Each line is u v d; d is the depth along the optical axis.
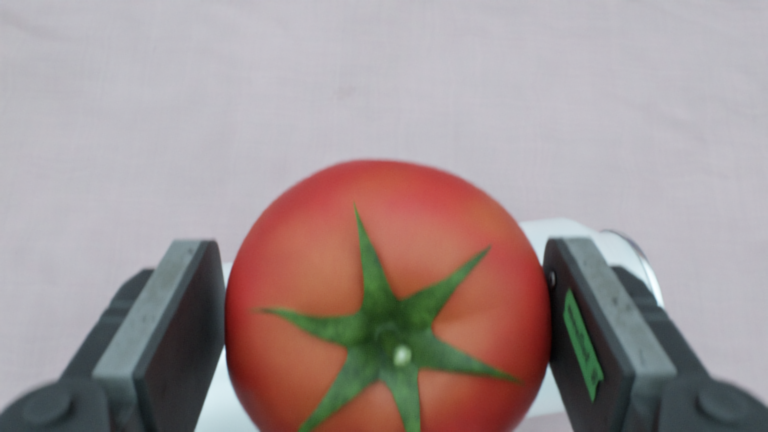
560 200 0.258
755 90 0.278
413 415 0.088
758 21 0.289
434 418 0.089
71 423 0.066
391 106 0.267
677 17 0.287
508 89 0.272
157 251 0.243
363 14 0.280
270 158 0.257
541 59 0.277
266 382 0.091
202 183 0.252
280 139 0.260
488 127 0.266
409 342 0.092
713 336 0.244
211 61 0.269
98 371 0.074
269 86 0.267
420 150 0.261
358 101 0.267
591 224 0.255
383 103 0.267
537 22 0.283
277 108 0.264
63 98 0.261
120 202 0.248
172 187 0.251
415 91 0.269
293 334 0.090
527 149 0.264
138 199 0.249
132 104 0.261
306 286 0.090
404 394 0.089
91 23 0.272
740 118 0.273
